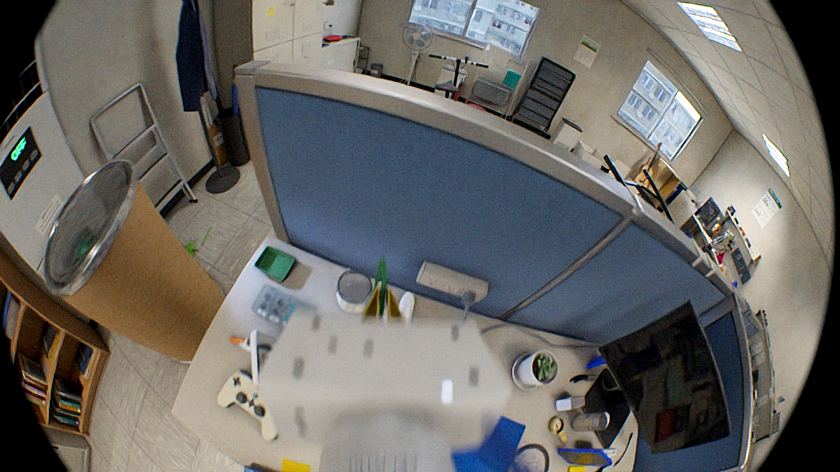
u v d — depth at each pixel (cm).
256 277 54.4
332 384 9.8
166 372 71.1
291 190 49.6
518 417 45.4
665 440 23.3
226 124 139.6
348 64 259.2
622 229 32.7
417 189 40.4
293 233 63.3
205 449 55.5
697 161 235.0
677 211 278.0
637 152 293.6
